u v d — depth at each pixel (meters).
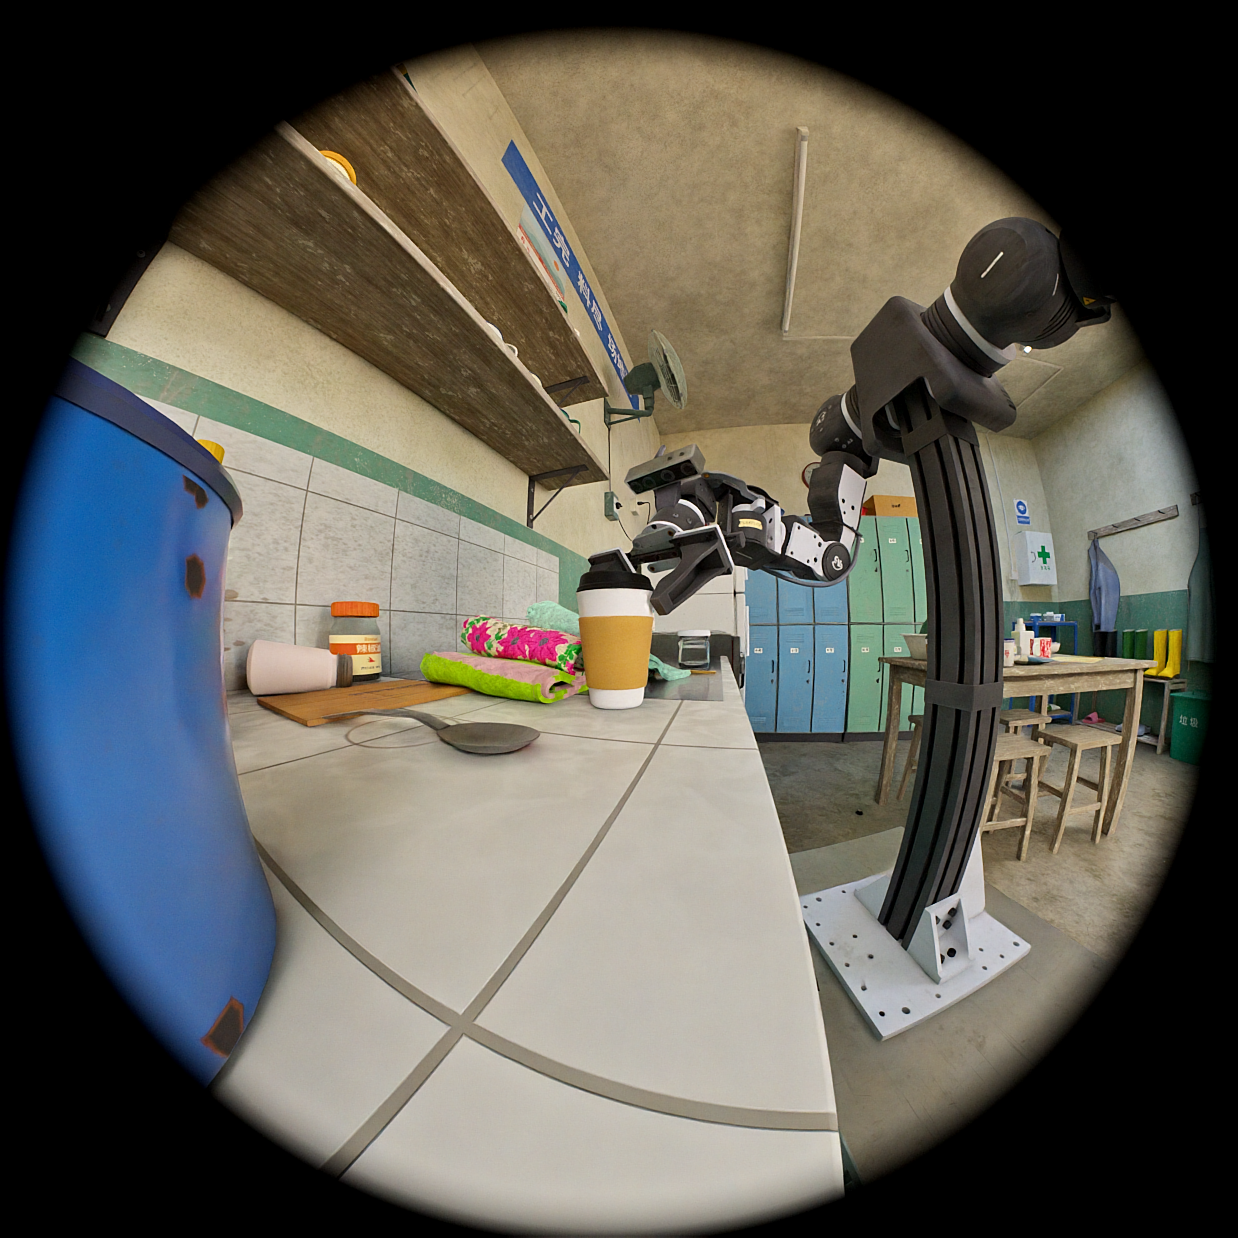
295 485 0.297
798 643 2.273
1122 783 0.419
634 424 2.015
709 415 2.644
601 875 0.070
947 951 0.183
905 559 1.979
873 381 0.267
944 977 0.156
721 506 0.401
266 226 0.112
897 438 0.312
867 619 2.094
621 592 0.242
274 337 0.221
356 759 0.128
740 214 0.857
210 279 0.122
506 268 0.432
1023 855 0.578
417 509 0.496
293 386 0.267
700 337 1.738
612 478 1.543
